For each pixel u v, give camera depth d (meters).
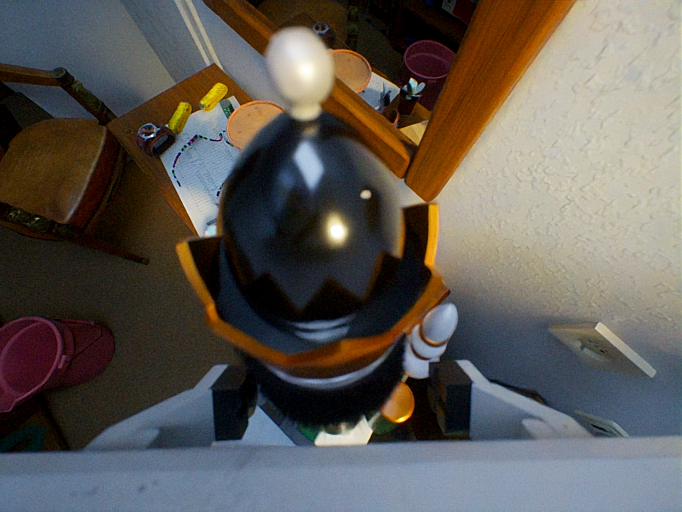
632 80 0.172
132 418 0.067
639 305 0.275
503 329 0.536
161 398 1.269
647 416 0.381
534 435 0.061
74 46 1.151
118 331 1.356
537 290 0.379
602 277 0.286
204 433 0.079
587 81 0.189
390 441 1.241
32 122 1.734
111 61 1.270
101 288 1.420
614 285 0.281
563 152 0.232
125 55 1.290
